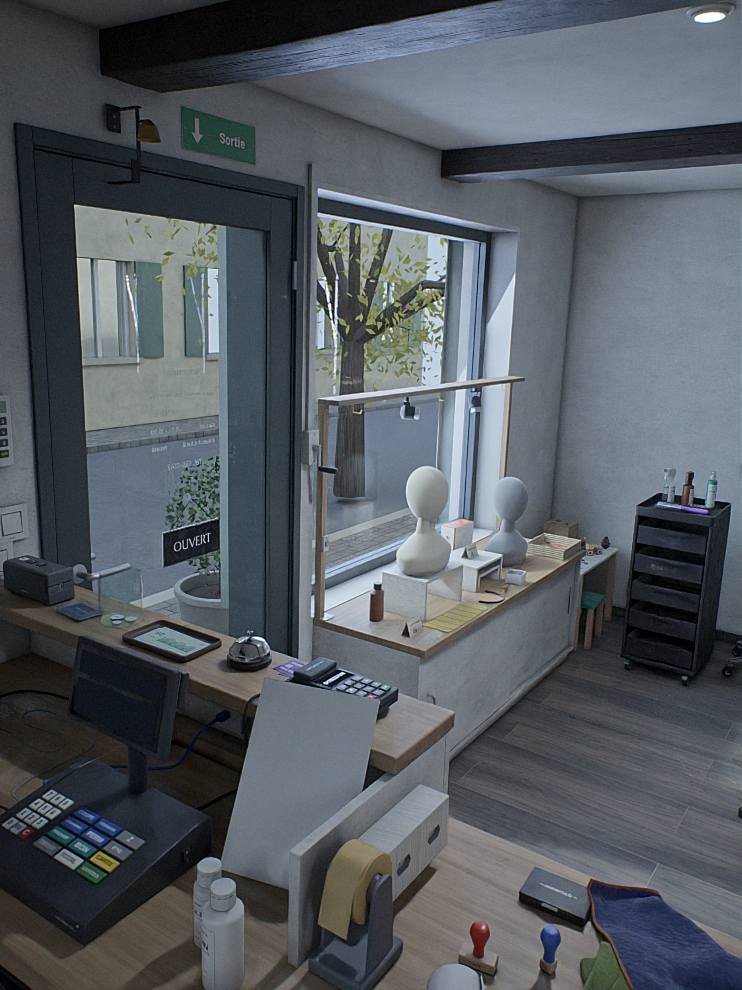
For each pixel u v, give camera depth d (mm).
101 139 2092
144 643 1613
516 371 4353
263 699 1370
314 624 3158
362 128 2960
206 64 1920
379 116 2846
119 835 1281
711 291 4379
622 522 4852
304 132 2710
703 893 2622
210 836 1325
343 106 2721
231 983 1070
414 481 3172
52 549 2137
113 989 1076
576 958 1151
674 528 4327
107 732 1323
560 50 2076
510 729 3582
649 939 1172
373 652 3018
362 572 3673
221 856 1332
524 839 2847
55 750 1622
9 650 2015
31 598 1872
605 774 3263
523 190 4095
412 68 2266
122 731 1302
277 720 1349
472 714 3362
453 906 1239
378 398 3125
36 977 1107
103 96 2079
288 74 1973
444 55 2142
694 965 1118
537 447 4747
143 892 1219
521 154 3232
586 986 1089
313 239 2802
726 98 2496
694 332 4459
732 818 3014
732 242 4286
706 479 4548
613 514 4875
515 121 2859
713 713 3796
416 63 2219
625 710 3791
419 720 1375
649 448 4694
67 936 1161
